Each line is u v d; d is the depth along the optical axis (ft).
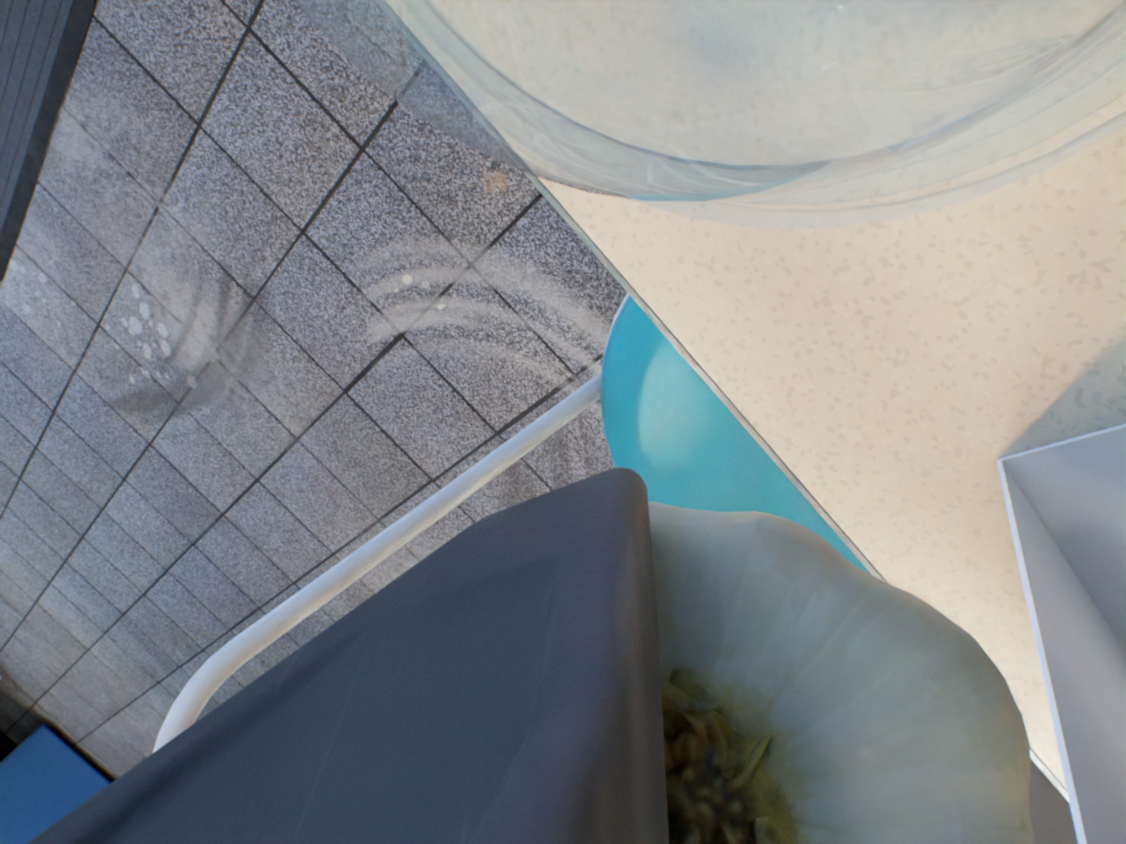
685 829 0.185
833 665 0.201
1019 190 0.694
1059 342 0.745
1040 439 0.799
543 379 4.588
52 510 8.130
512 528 0.207
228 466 6.389
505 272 4.314
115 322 6.019
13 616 10.183
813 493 0.943
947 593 0.937
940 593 0.941
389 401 5.219
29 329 6.565
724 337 0.886
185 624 8.216
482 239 4.266
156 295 5.652
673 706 0.201
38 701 11.570
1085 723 0.622
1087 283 0.710
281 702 0.181
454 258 4.408
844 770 0.190
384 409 5.278
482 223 4.214
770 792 0.192
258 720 0.178
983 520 0.870
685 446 2.315
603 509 0.195
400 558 6.065
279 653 7.686
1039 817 3.681
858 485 0.912
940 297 0.768
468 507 5.436
